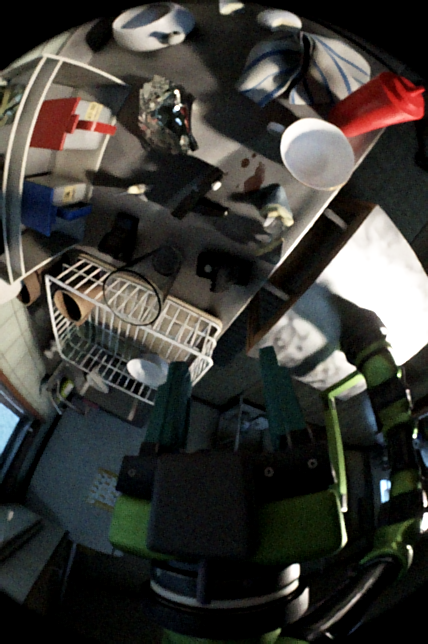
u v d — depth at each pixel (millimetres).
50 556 203
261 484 58
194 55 83
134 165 235
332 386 549
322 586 602
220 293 381
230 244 312
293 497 51
